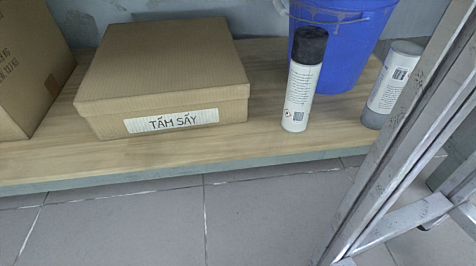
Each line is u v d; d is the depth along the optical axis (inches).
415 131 8.63
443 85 7.38
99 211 25.56
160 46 26.12
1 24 21.01
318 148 23.01
